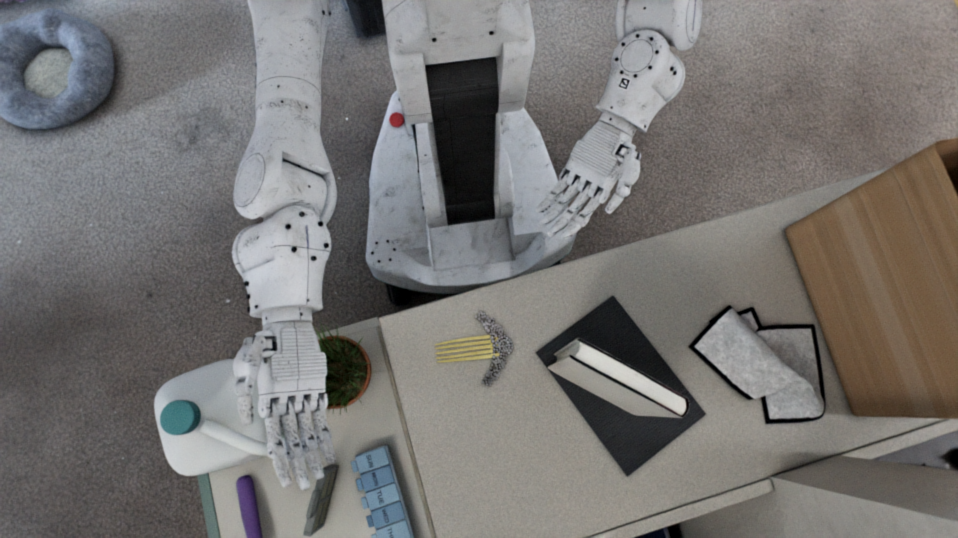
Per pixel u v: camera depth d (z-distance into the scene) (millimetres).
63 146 1997
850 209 818
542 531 880
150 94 2041
